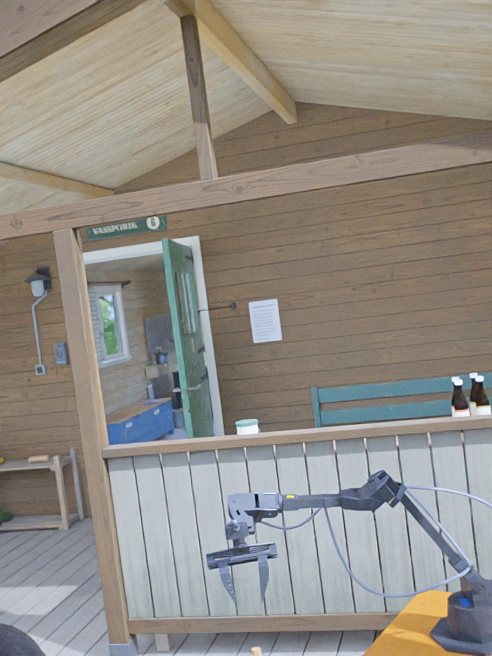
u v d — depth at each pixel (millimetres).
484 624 1706
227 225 5688
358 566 3230
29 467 5856
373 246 5449
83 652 3653
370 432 3143
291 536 3290
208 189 3241
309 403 5640
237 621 3367
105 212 3357
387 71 4290
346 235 5488
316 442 3235
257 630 3348
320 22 3564
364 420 5510
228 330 5744
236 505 1700
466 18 3224
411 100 4939
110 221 3355
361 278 5485
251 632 3637
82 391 3433
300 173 3145
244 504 1707
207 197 3245
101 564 3472
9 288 6146
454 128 5264
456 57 3822
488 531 3095
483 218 5261
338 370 5571
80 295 3409
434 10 3184
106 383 8847
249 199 3203
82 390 3433
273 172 3171
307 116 5493
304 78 4746
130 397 9437
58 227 3415
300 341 5622
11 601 4455
